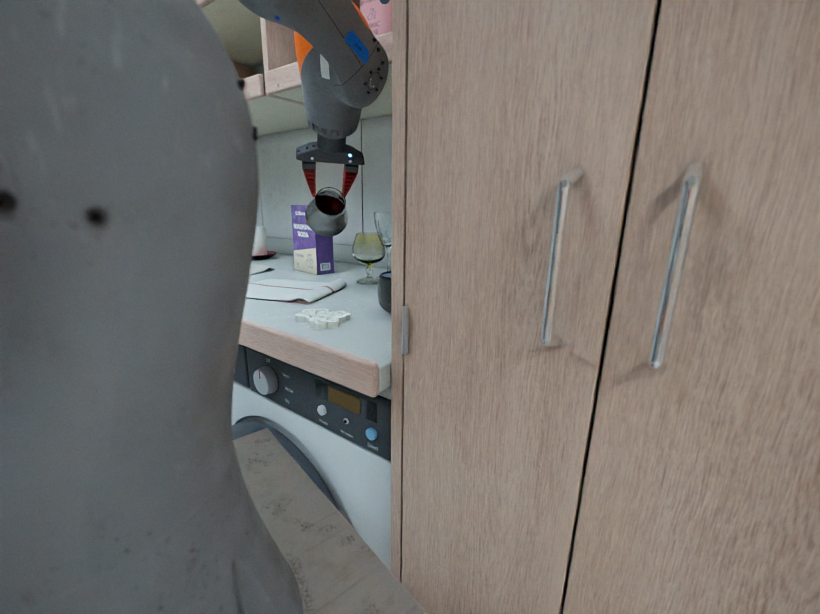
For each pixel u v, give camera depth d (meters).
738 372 0.283
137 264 0.147
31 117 0.119
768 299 0.265
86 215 0.132
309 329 0.621
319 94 0.645
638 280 0.310
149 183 0.143
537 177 0.340
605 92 0.297
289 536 0.373
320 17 0.513
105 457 0.157
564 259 0.341
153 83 0.138
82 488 0.154
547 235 0.345
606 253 0.320
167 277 0.156
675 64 0.269
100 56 0.126
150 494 0.175
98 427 0.153
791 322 0.261
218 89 0.162
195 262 0.164
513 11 0.324
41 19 0.116
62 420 0.147
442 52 0.369
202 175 0.158
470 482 0.457
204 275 0.170
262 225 1.595
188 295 0.165
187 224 0.157
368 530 0.642
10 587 0.147
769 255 0.260
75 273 0.139
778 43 0.238
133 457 0.165
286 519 0.393
